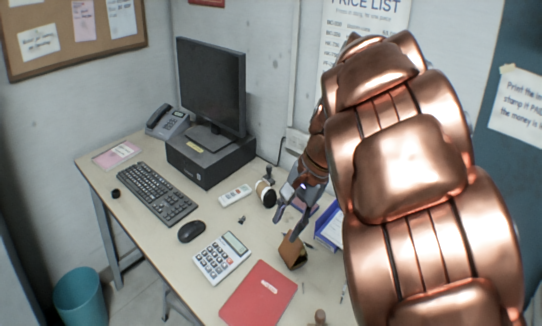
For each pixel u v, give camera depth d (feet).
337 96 0.787
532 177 2.297
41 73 3.904
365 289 0.524
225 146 4.232
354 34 1.206
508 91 2.280
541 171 2.226
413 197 0.516
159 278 5.925
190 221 3.318
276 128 4.349
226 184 4.102
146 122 5.202
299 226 1.969
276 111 4.255
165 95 5.788
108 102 4.878
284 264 3.017
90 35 4.285
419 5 2.626
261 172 4.367
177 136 4.482
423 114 0.569
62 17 3.891
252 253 3.123
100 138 4.920
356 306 0.531
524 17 2.040
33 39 3.648
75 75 4.318
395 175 0.539
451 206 0.514
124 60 4.919
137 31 4.906
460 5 2.384
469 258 0.463
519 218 2.457
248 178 4.233
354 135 0.648
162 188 3.864
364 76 0.707
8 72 3.490
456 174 0.500
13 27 3.398
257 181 4.180
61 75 4.145
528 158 2.290
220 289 2.759
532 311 2.191
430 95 0.587
